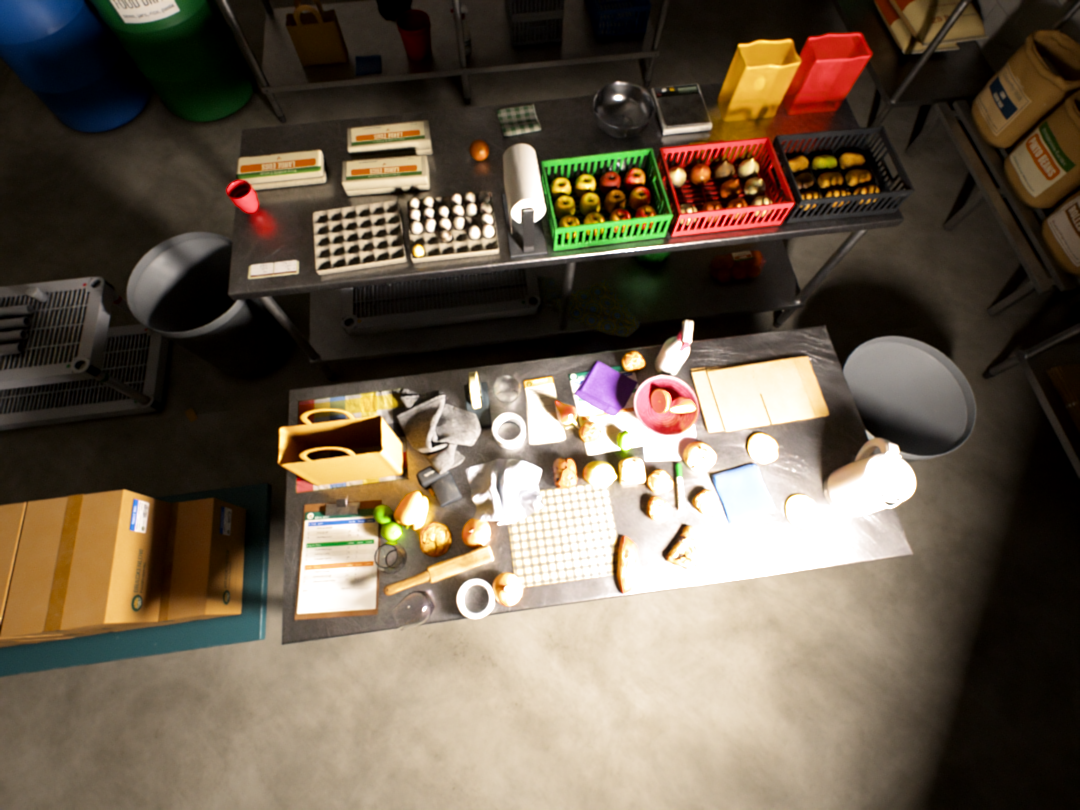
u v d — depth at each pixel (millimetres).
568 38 3234
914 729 2130
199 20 2879
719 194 1991
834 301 2849
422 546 1557
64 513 1724
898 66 3143
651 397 1704
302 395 1742
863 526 1587
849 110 2146
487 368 1777
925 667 2211
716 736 2122
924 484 2489
